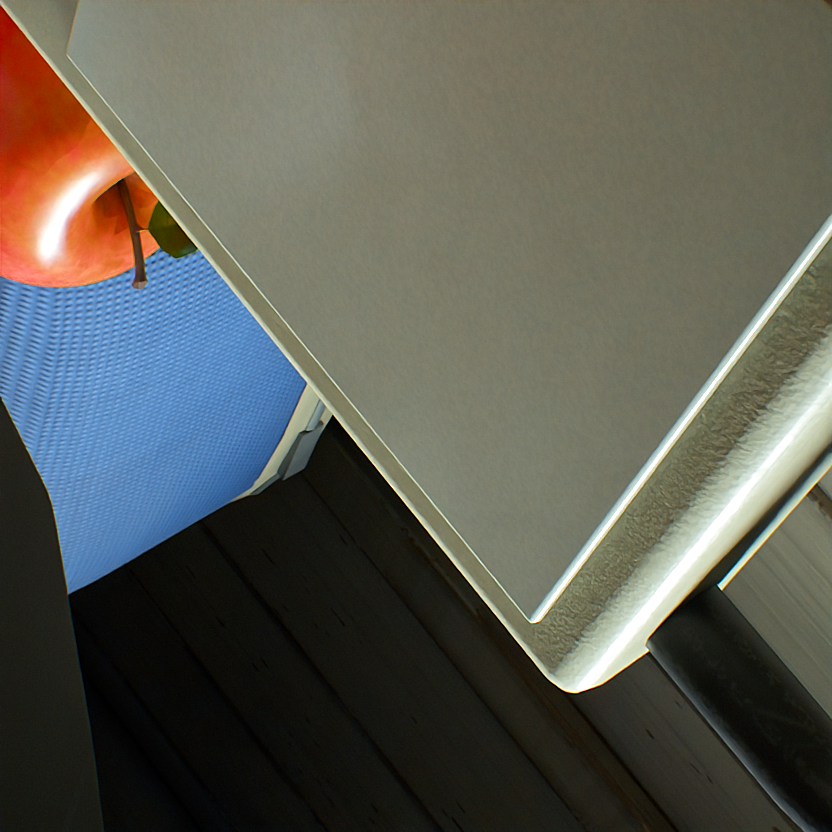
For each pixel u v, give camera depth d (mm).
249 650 892
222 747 994
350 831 904
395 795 837
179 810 1098
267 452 552
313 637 822
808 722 244
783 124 187
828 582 515
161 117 267
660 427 218
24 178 328
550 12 204
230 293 451
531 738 681
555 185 214
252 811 1007
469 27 214
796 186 189
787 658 548
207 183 265
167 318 440
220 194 264
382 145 233
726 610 250
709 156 196
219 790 1034
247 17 243
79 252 345
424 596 693
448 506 254
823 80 181
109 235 352
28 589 139
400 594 708
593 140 207
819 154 185
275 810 976
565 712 659
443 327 239
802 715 244
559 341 224
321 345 261
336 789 891
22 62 324
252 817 1012
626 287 212
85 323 426
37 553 143
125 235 355
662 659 252
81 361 436
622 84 200
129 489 501
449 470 251
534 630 254
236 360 481
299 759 911
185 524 561
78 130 325
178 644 969
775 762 244
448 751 768
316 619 809
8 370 442
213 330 458
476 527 251
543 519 240
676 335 210
